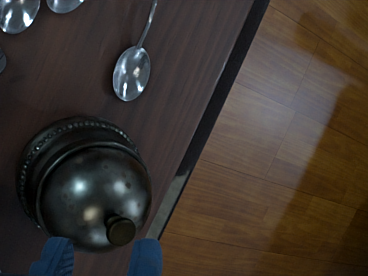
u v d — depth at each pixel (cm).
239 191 122.0
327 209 140.6
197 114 41.7
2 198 35.8
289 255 138.5
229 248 126.2
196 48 40.0
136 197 32.7
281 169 126.7
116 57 37.1
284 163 126.6
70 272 26.3
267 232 131.1
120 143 34.5
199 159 113.6
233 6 40.5
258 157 121.8
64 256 25.1
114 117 38.3
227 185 119.7
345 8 122.3
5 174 35.5
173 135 41.2
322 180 135.7
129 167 33.1
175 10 38.2
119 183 32.0
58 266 24.0
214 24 40.1
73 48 35.4
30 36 33.7
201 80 41.0
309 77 122.5
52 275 22.9
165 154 41.4
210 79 41.4
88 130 35.3
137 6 36.7
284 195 130.0
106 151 33.1
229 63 109.3
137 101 38.9
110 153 33.0
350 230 149.6
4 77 33.6
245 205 124.3
